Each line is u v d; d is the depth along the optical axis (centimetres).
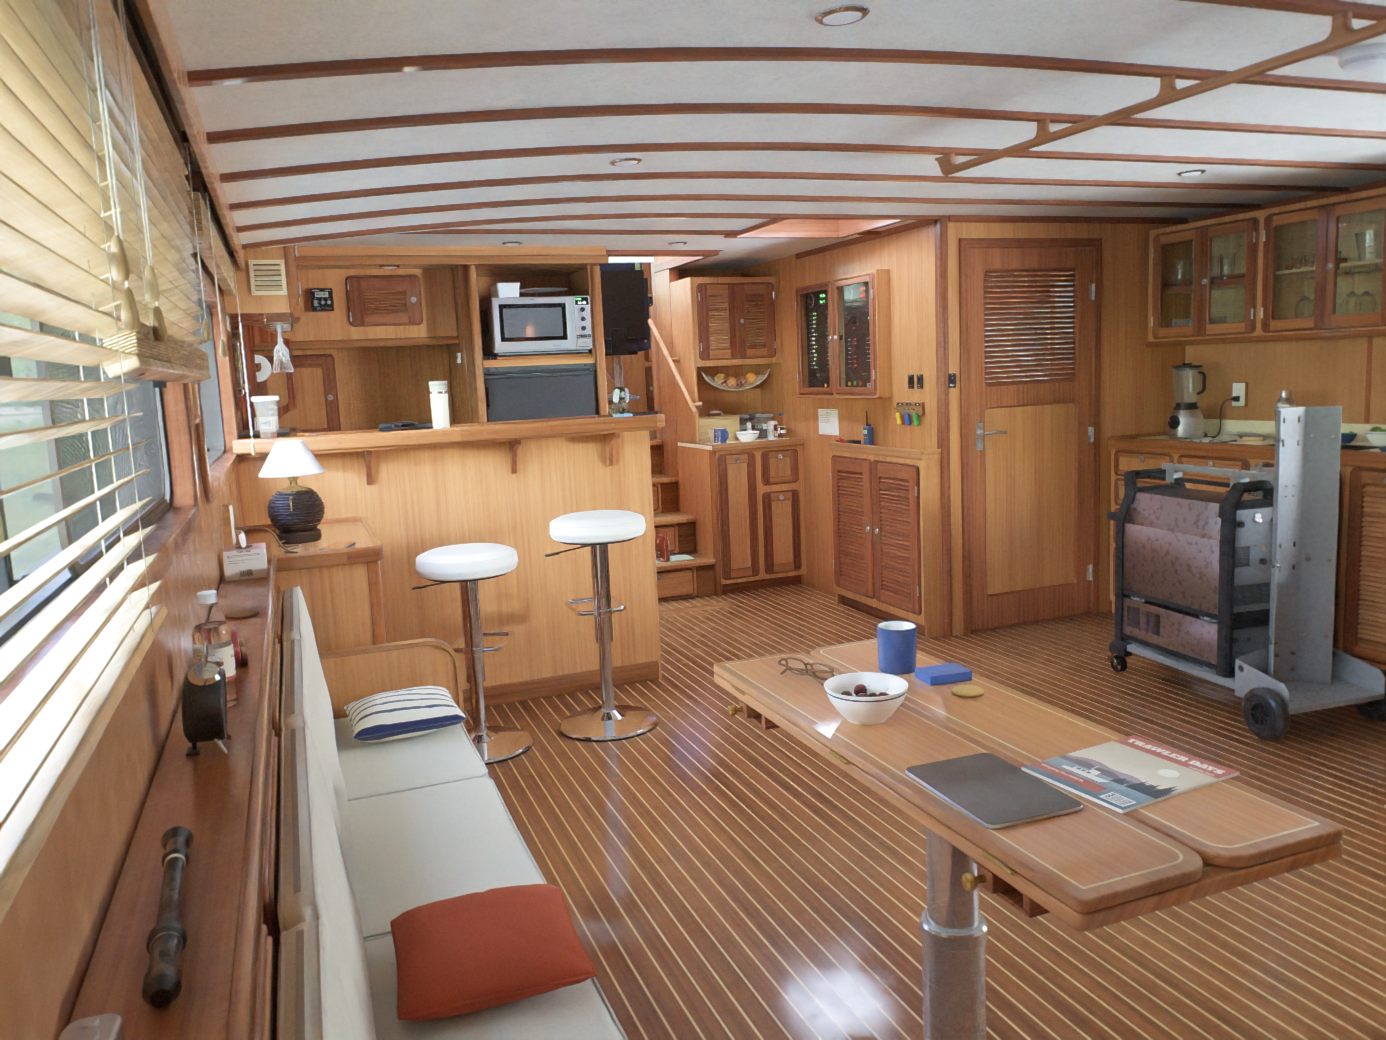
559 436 420.8
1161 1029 211.3
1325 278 443.6
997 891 138.4
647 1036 216.7
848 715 183.0
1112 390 538.4
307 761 156.1
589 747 386.8
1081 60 240.4
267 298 407.2
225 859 109.7
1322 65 255.7
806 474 644.0
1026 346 516.5
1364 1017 212.1
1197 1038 208.0
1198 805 145.0
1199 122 311.8
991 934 248.9
